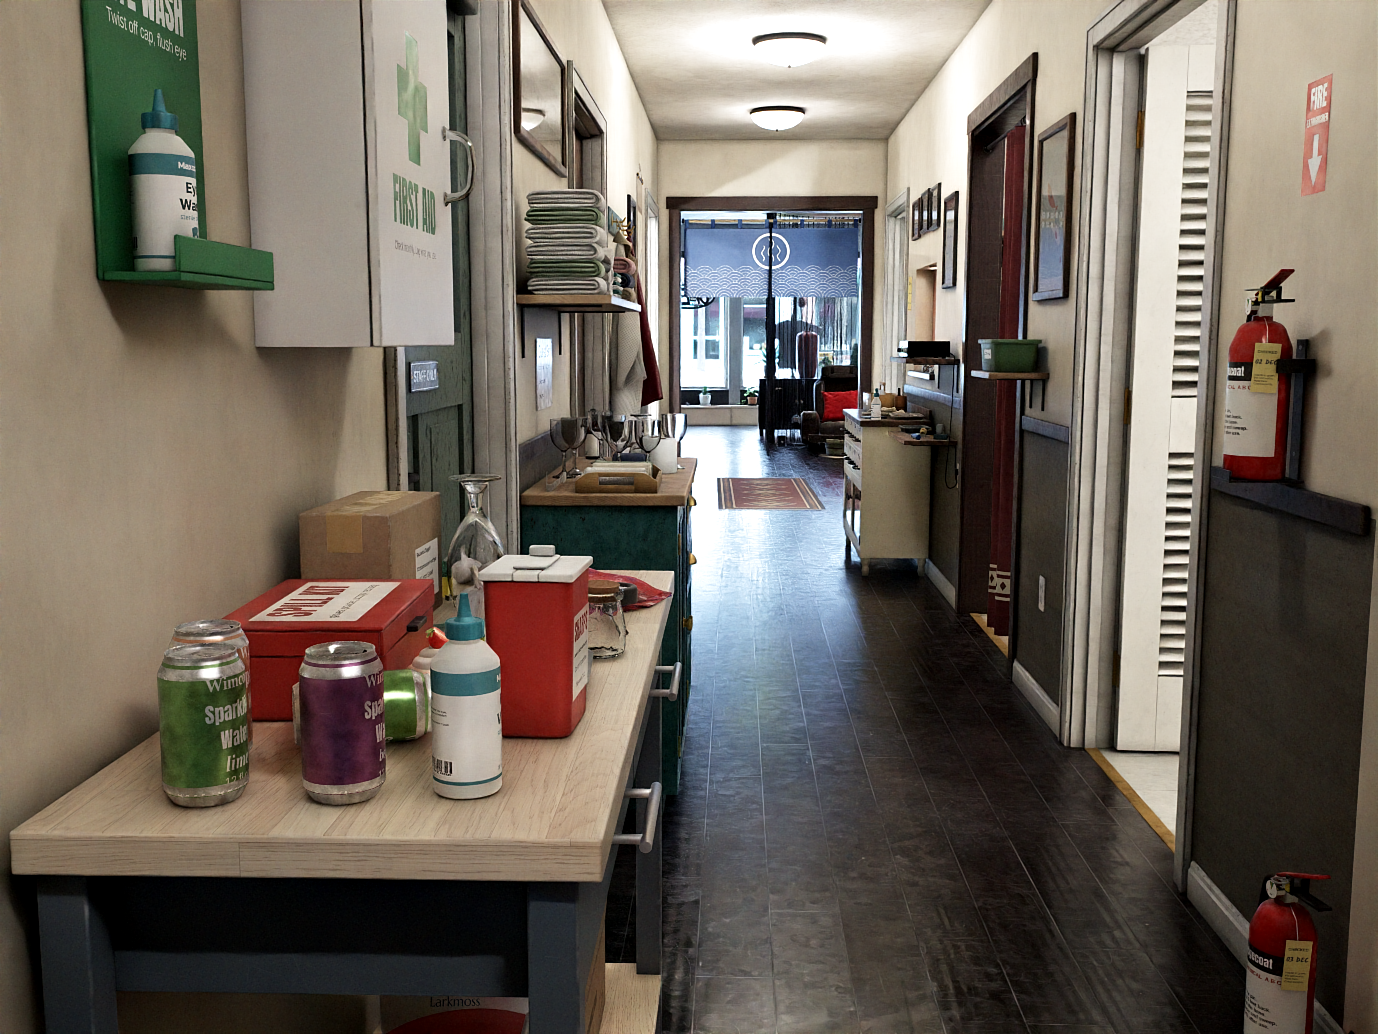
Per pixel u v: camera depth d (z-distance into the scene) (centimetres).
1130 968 266.8
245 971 107.4
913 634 567.3
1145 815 351.6
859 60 659.8
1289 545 249.5
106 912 106.0
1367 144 220.0
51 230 109.5
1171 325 387.9
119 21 120.1
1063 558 420.4
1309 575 240.8
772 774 384.6
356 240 153.5
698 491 1098.8
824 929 283.9
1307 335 242.3
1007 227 504.5
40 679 108.1
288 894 106.4
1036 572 457.9
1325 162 235.4
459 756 106.6
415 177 170.6
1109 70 384.6
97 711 117.8
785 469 1285.4
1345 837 226.3
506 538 326.7
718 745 412.0
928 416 693.3
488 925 106.1
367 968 107.0
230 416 148.1
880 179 921.6
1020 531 483.9
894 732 425.9
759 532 866.0
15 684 104.4
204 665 104.2
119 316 121.5
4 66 102.5
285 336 155.3
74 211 113.3
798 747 410.1
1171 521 395.5
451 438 301.2
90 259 116.1
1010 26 508.2
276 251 154.0
